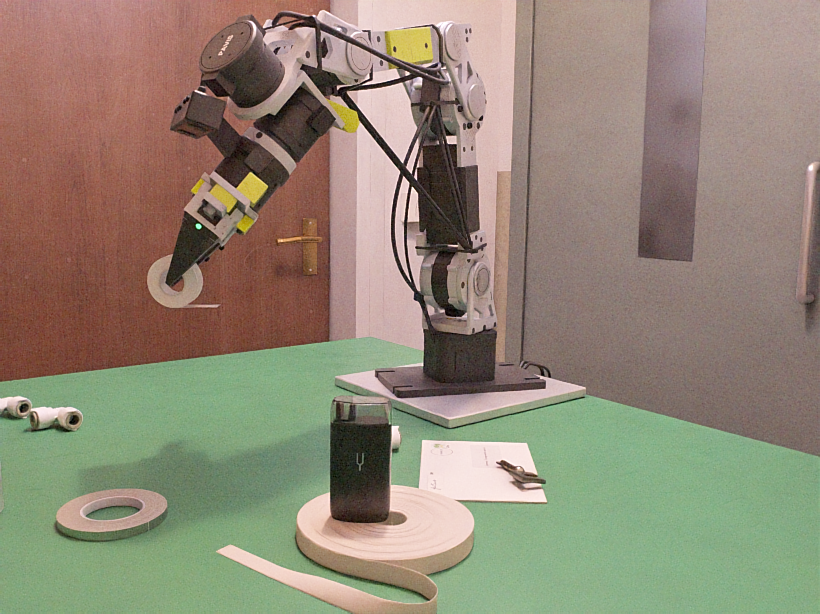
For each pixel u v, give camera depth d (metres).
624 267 1.764
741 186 1.521
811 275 1.423
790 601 0.501
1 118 1.417
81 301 1.555
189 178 1.665
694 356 1.637
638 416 0.937
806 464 0.768
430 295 0.995
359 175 1.804
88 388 1.026
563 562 0.557
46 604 0.483
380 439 0.575
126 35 1.541
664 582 0.528
